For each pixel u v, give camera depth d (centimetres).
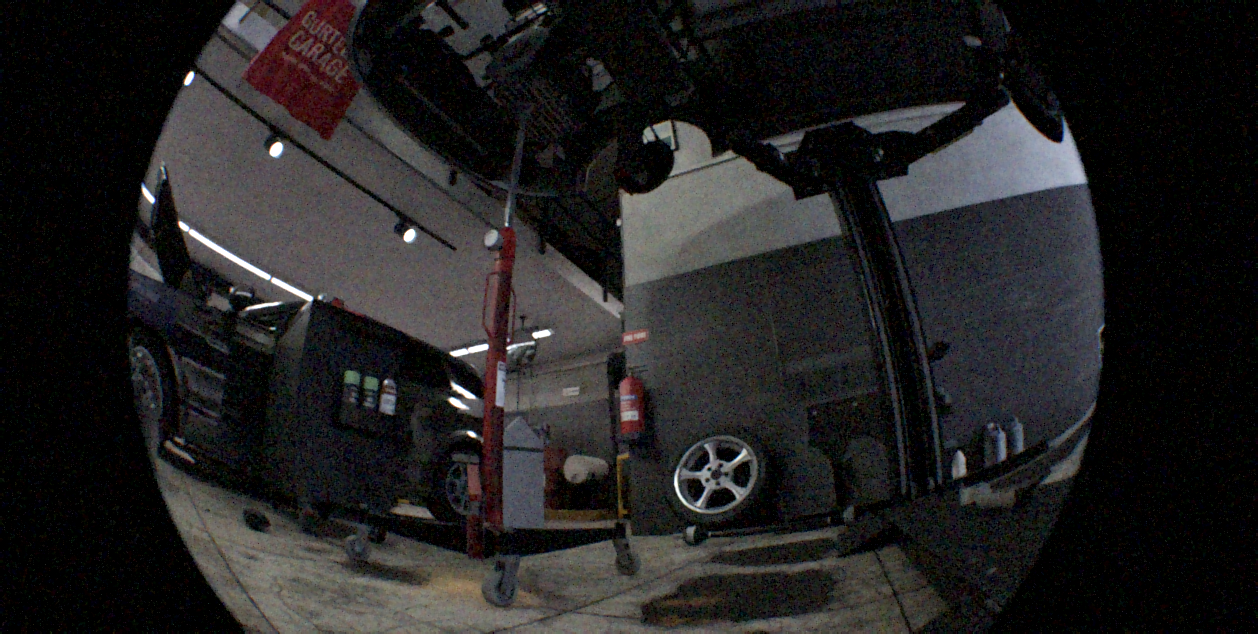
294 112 193.8
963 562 33.7
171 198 131.3
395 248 406.6
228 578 30.6
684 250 326.2
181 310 132.6
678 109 238.7
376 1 149.0
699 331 297.9
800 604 61.8
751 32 143.8
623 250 352.0
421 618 55.1
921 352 162.9
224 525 66.0
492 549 91.8
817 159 218.1
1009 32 101.1
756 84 172.3
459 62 200.4
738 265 301.0
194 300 144.7
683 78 165.5
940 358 190.2
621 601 81.3
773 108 182.2
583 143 250.1
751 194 316.1
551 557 158.2
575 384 695.9
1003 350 190.7
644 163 226.4
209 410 142.8
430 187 330.1
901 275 178.3
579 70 206.9
